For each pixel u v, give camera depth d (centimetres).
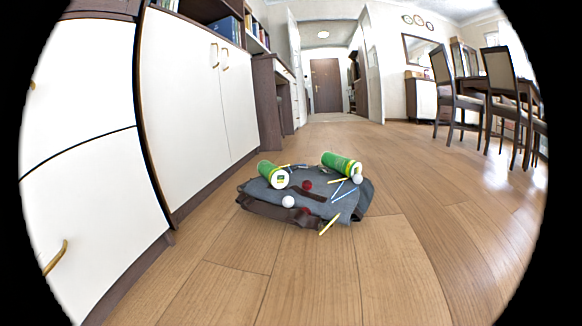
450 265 18.8
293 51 215.7
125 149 24.9
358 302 21.1
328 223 44.6
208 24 85.9
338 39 461.2
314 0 220.8
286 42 266.8
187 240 41.4
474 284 9.5
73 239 8.4
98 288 9.4
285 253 36.8
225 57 73.0
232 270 32.1
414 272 22.6
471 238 20.9
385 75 248.8
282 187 57.2
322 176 63.7
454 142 107.4
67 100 8.2
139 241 25.7
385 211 45.5
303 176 65.6
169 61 39.1
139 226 26.8
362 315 18.3
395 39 214.9
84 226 12.2
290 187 54.7
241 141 94.8
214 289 26.5
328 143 138.8
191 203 57.3
